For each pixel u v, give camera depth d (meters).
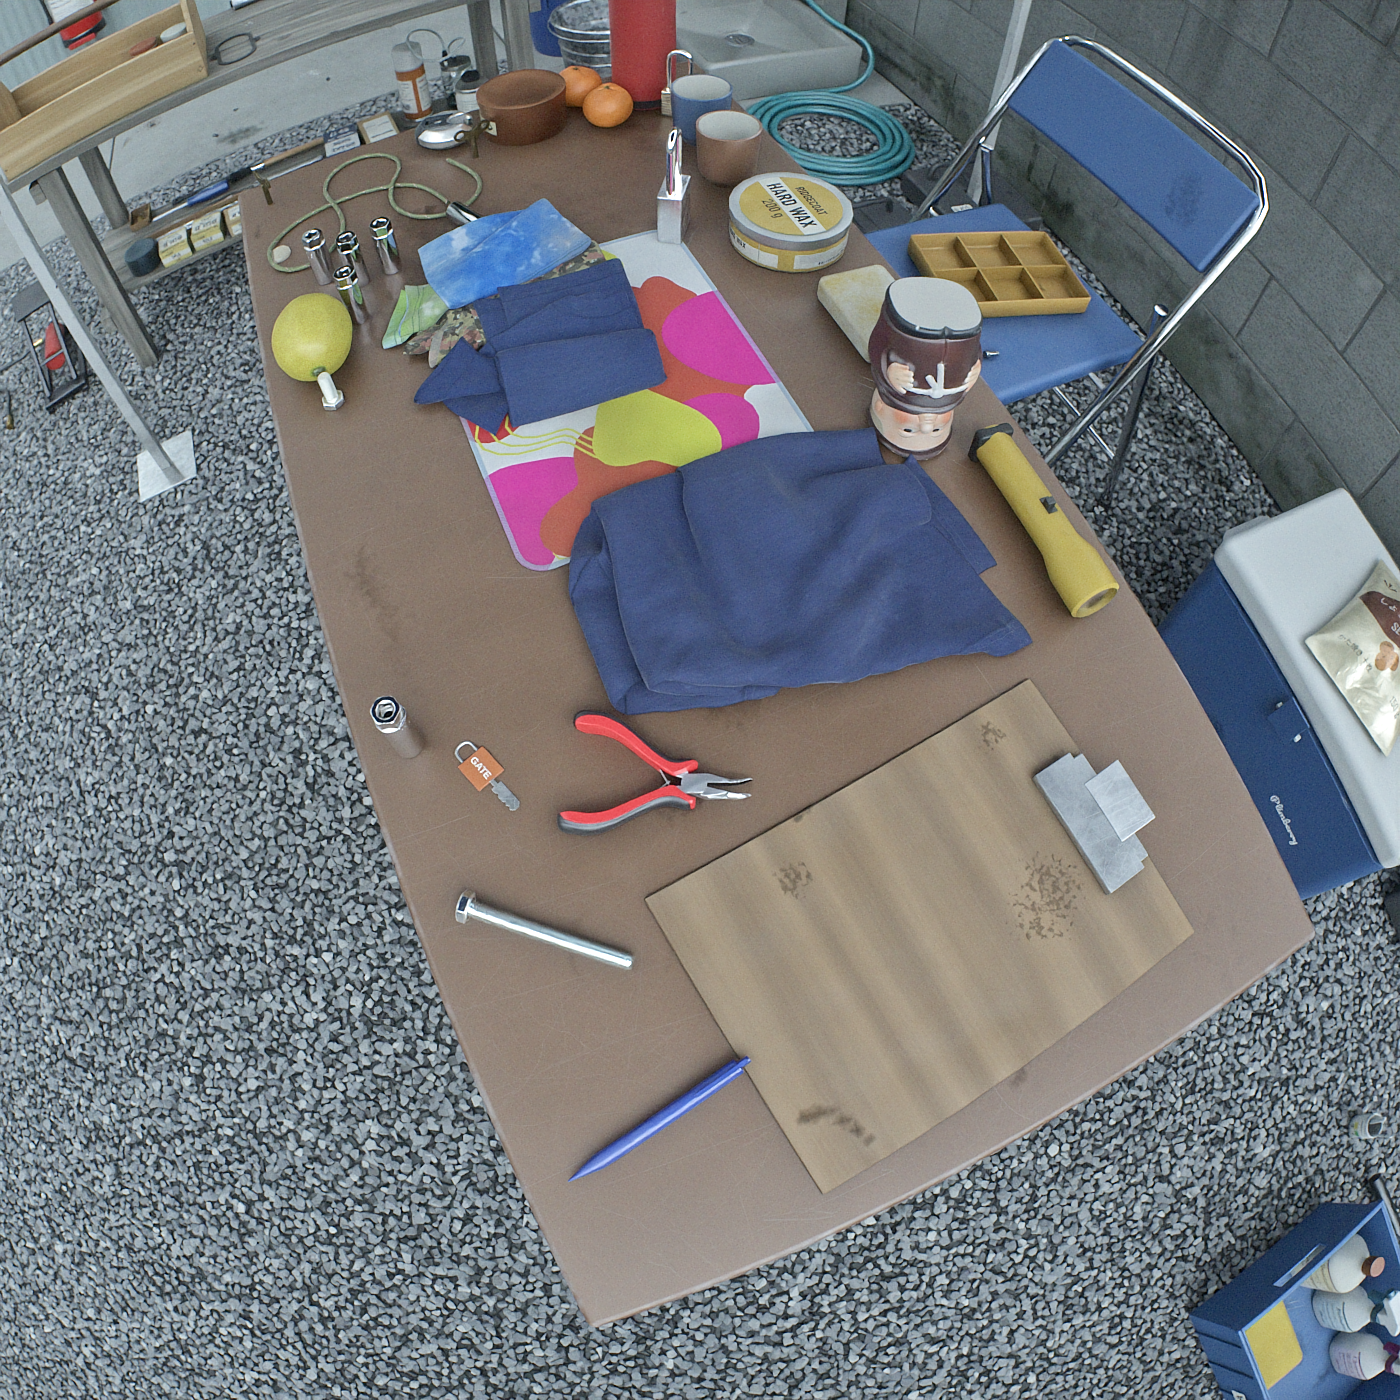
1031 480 0.706
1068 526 0.689
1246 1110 1.183
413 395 0.779
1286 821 1.199
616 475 0.741
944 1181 1.162
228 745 1.394
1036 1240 1.126
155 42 1.193
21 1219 1.066
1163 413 1.684
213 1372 1.008
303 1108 1.192
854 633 0.663
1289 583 1.116
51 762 1.380
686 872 0.624
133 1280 1.056
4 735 1.399
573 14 1.929
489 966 0.598
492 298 0.802
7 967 1.240
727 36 2.154
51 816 1.341
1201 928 0.607
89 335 1.254
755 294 0.827
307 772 1.387
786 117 2.016
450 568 0.711
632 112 0.958
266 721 1.418
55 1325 0.995
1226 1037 1.232
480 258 0.789
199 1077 1.198
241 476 1.598
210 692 1.436
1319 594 1.112
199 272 1.838
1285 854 1.223
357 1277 1.093
